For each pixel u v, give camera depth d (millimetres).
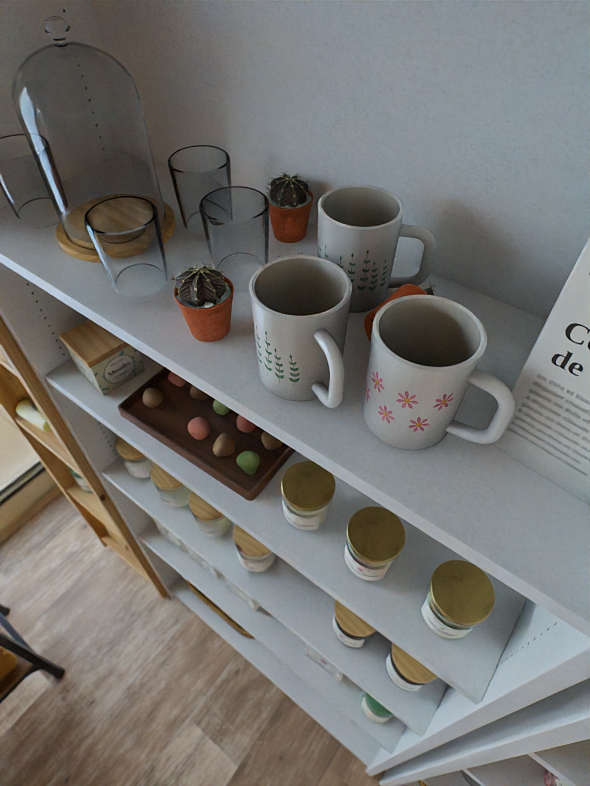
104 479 1070
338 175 544
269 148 580
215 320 453
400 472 384
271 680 1441
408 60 428
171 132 665
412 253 548
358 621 763
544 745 467
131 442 736
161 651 1562
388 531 558
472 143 438
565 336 301
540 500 368
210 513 880
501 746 544
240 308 509
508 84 393
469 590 516
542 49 366
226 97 573
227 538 953
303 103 516
